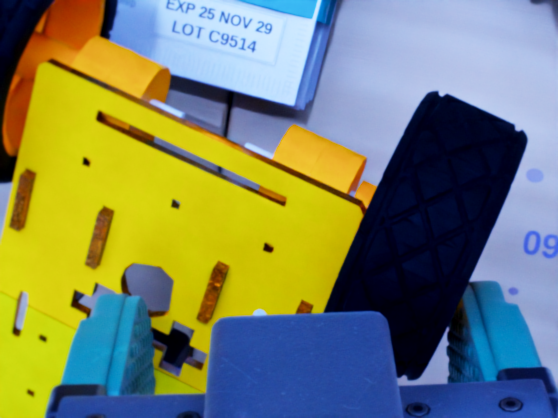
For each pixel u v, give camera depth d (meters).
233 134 0.361
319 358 0.194
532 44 0.350
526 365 0.243
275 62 0.329
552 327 0.359
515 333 0.254
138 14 0.331
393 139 0.357
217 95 0.360
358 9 0.353
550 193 0.355
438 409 0.218
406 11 0.352
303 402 0.183
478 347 0.251
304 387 0.187
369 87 0.356
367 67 0.355
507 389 0.224
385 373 0.191
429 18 0.352
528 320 0.360
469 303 0.267
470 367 0.256
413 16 0.352
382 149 0.357
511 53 0.351
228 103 0.361
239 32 0.328
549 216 0.356
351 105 0.357
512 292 0.359
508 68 0.352
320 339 0.200
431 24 0.352
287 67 0.329
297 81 0.329
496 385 0.225
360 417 0.180
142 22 0.331
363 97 0.356
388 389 0.187
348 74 0.356
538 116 0.352
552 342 0.360
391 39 0.353
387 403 0.183
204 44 0.330
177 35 0.330
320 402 0.183
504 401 0.220
